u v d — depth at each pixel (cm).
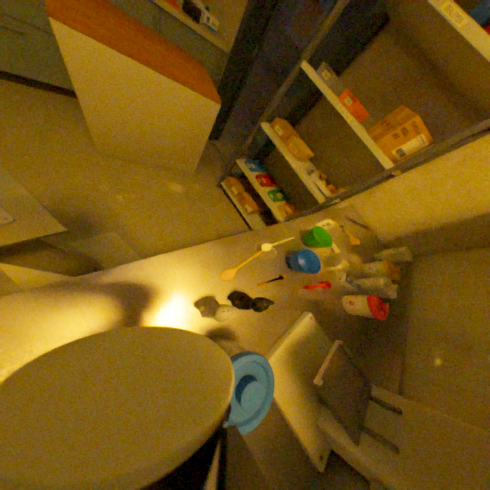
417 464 20.4
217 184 169.2
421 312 55.3
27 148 97.2
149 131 109.9
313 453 26.8
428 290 65.2
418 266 88.0
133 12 97.8
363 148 98.9
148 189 127.8
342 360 29.7
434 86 72.8
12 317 18.4
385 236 109.5
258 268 41.4
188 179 155.5
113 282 24.6
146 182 129.7
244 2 111.7
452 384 33.3
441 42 57.2
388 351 44.3
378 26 75.0
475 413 28.2
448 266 76.9
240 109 285.5
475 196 77.1
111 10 80.8
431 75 72.2
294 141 102.5
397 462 21.1
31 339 18.4
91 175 109.7
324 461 27.1
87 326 21.2
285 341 33.7
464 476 18.4
